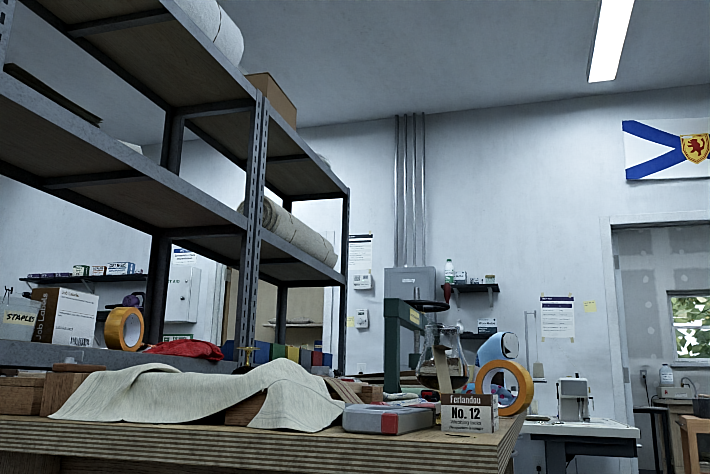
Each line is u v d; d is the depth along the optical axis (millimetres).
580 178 4159
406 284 4234
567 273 4031
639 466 6558
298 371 847
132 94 4430
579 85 4135
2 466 806
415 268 4248
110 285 5112
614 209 4042
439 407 1107
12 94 999
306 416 707
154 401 784
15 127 1186
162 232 1937
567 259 4053
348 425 671
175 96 1969
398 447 602
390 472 598
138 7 1505
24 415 831
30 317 1042
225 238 2051
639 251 7095
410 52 3782
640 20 3398
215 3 1781
